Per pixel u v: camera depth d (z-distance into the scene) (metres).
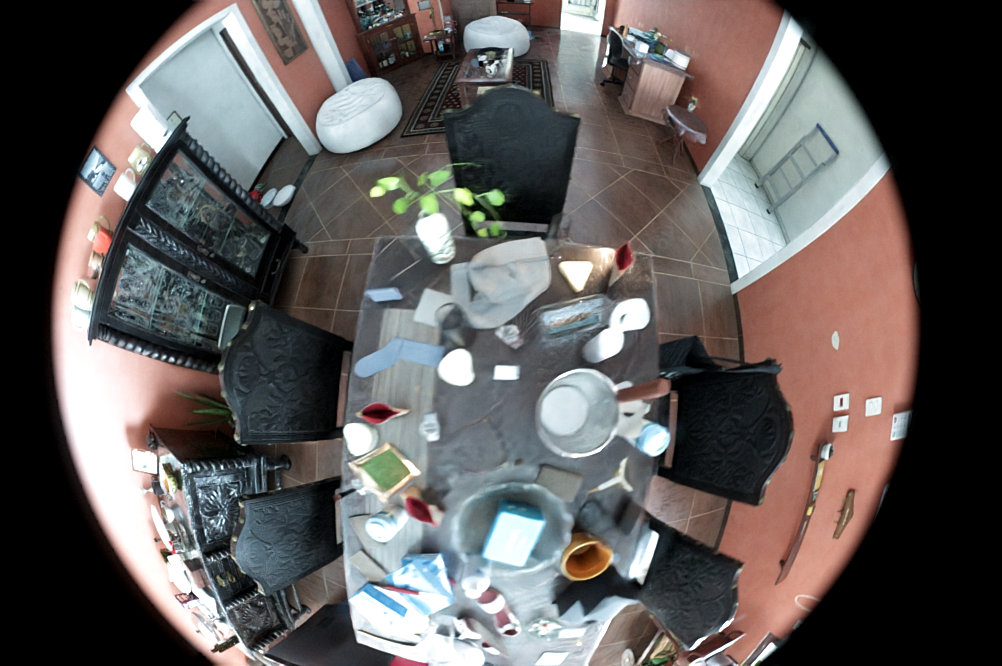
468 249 0.942
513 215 1.161
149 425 0.663
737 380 0.629
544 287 0.869
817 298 0.711
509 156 0.864
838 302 0.538
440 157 2.071
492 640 0.519
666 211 1.804
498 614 0.579
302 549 0.659
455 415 0.805
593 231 1.786
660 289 1.647
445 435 0.791
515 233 1.295
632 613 1.018
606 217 1.811
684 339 0.873
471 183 1.007
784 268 0.993
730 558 0.391
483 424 0.793
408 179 2.029
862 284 0.338
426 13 2.054
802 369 0.815
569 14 3.654
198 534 0.534
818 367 0.681
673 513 1.248
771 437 0.429
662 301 1.625
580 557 0.625
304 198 2.119
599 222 1.803
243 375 0.591
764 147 1.599
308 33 1.239
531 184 0.978
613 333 0.635
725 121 1.235
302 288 1.847
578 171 1.941
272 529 0.560
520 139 0.789
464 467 0.762
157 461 0.591
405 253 0.958
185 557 0.424
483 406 0.807
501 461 0.760
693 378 0.871
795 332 0.904
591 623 0.537
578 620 0.478
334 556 0.827
